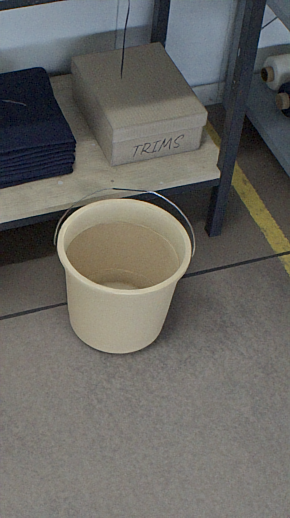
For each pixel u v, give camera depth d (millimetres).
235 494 2150
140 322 2269
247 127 2892
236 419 2269
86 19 2616
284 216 2666
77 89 2573
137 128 2381
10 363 2373
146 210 2324
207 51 2809
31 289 2514
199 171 2450
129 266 2457
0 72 2672
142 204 2321
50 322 2448
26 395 2317
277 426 2255
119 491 2159
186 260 2212
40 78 2477
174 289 2509
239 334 2419
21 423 2270
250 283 2520
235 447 2223
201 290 2506
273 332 2422
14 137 2348
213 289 2508
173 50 2774
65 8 2572
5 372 2357
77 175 2444
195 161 2473
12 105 2423
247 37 2143
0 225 2378
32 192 2408
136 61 2530
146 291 2157
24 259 2576
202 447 2224
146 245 2389
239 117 2320
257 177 2760
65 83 2668
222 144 2404
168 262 2352
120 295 2158
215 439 2237
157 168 2458
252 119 2788
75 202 2390
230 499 2142
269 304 2477
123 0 2601
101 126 2455
